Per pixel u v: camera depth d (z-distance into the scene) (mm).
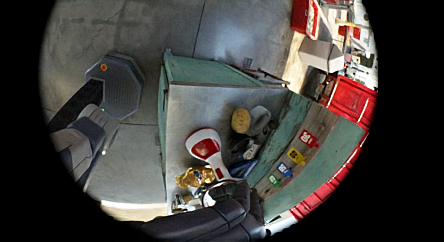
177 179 410
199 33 1115
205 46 1180
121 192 1443
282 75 1822
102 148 158
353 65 1617
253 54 1435
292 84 2071
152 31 951
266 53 1516
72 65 702
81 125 126
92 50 770
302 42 1816
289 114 535
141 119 1165
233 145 410
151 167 1455
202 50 1182
